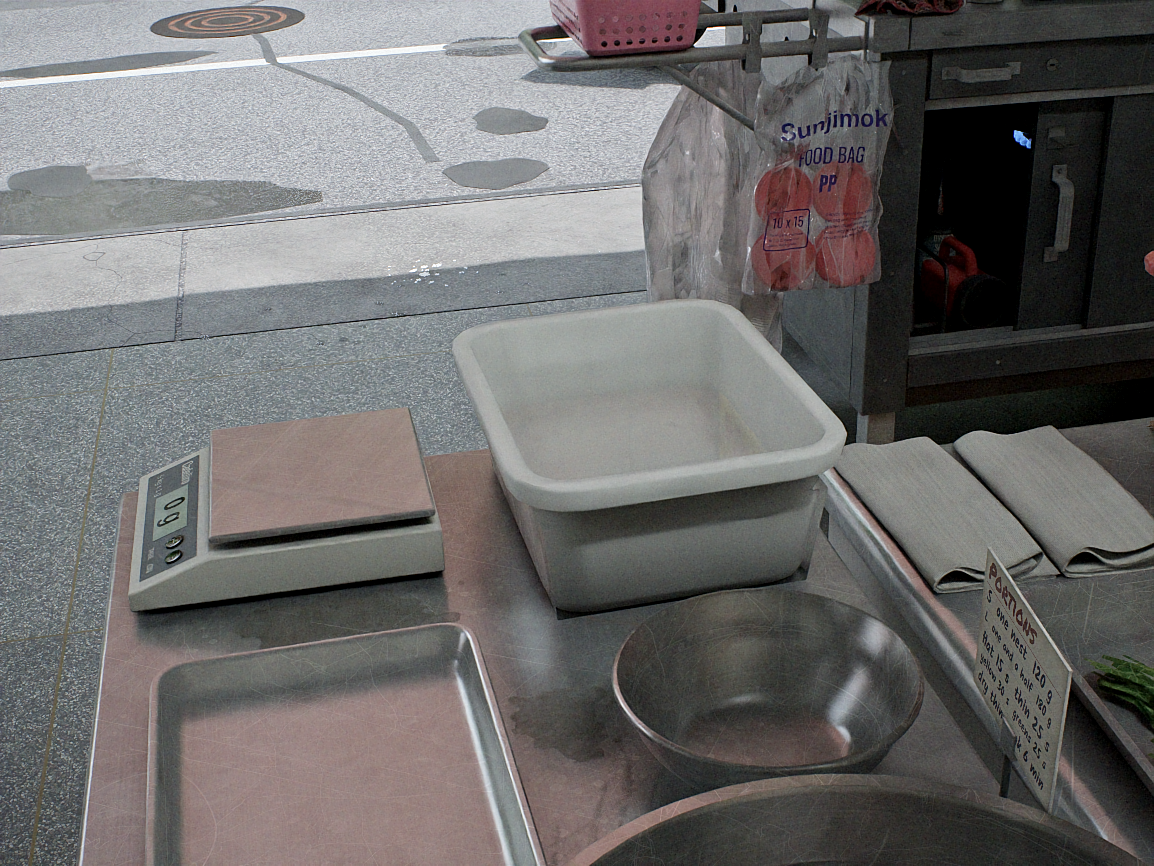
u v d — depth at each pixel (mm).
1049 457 1271
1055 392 2983
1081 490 1217
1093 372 2511
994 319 2548
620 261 3709
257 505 1031
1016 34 2187
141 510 1096
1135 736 959
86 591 2433
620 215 4019
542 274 3645
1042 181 2362
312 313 3468
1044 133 2326
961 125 3094
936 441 2812
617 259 3722
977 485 1216
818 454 954
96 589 2437
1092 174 2375
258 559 1005
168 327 3421
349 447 1104
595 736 885
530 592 1024
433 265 3723
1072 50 2231
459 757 869
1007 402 2950
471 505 1133
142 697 929
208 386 3127
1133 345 2490
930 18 2150
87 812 835
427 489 1044
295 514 1018
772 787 663
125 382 3158
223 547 1009
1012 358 2451
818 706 892
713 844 661
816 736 876
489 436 992
